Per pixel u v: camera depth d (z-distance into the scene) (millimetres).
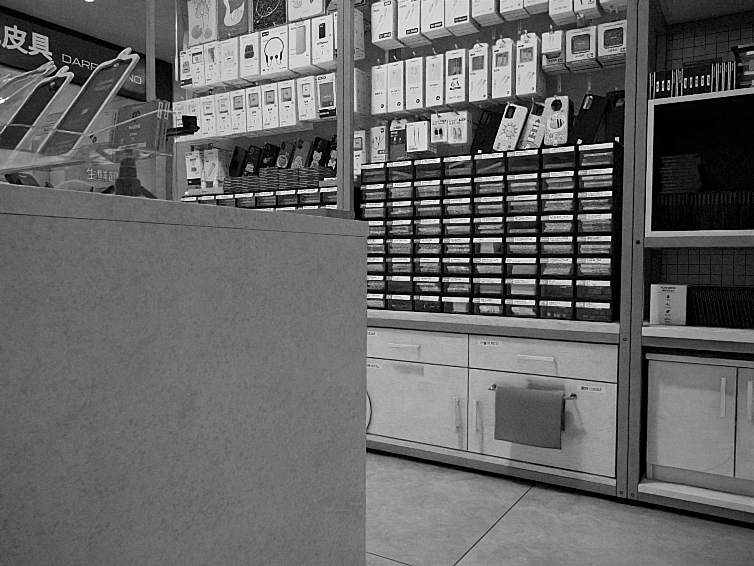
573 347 1903
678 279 2142
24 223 627
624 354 1818
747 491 1724
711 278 2089
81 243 680
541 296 2025
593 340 1863
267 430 951
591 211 1922
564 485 1923
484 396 2062
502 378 2027
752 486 1718
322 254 1060
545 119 2092
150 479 767
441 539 1598
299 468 1021
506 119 2164
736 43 2029
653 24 1999
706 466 1749
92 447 698
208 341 843
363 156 2497
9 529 622
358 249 1156
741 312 1779
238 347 893
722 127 2018
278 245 962
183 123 1023
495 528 1665
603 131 2195
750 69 1693
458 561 1481
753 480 1691
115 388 722
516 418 1950
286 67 2640
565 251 1980
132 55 837
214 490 860
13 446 623
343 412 1128
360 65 2722
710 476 1772
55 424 660
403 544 1568
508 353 2013
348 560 1155
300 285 1011
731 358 1723
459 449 2130
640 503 1842
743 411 1698
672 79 1735
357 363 1164
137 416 749
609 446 1856
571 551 1536
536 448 1974
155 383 770
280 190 2579
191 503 825
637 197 1786
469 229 2146
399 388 2233
